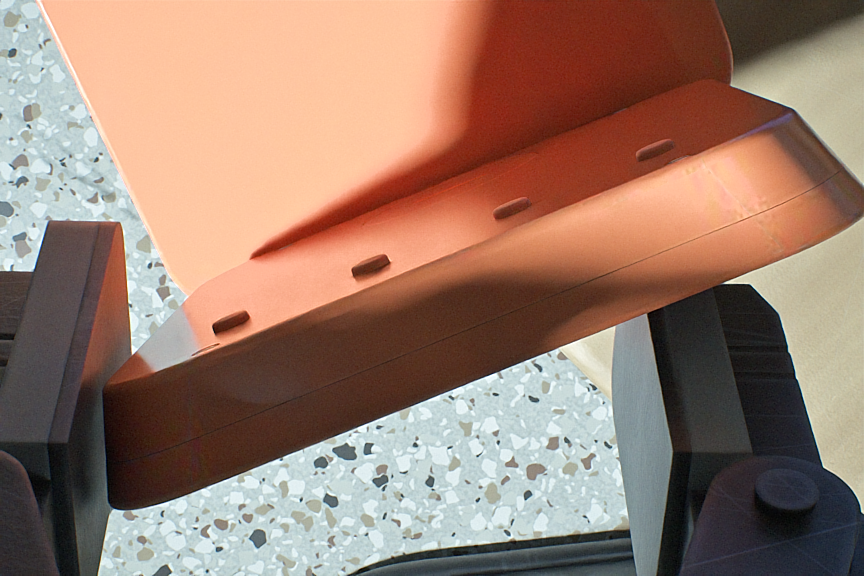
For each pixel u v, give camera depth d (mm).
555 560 1059
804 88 285
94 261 178
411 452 1071
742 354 175
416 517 1079
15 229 1042
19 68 1025
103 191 1039
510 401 1067
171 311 1053
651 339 170
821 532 148
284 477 1073
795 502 148
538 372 1064
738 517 149
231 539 1079
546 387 1066
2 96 1027
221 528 1078
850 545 147
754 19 283
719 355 168
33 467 157
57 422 158
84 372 164
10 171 1035
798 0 282
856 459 296
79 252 179
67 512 160
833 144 287
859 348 293
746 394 170
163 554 1080
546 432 1071
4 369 170
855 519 149
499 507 1079
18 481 150
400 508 1078
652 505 168
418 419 1068
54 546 160
